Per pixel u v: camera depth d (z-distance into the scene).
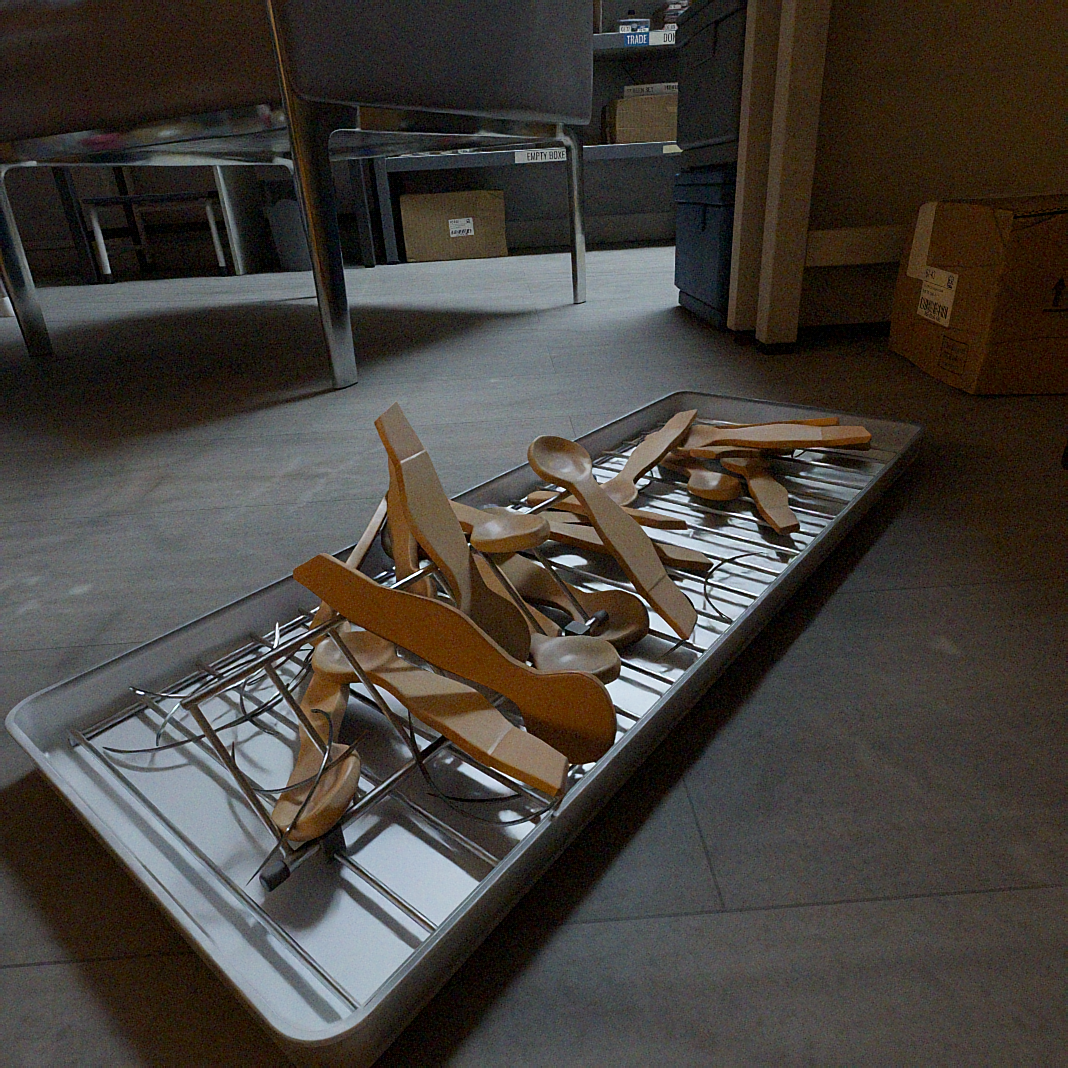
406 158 2.168
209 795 0.275
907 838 0.246
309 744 0.268
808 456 0.565
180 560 0.467
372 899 0.231
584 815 0.246
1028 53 0.820
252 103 0.757
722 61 0.930
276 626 0.361
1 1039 0.202
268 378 0.930
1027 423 0.618
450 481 0.568
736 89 0.902
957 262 0.704
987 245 0.655
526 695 0.270
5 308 1.625
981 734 0.288
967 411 0.656
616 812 0.262
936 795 0.262
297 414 0.768
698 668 0.289
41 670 0.363
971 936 0.213
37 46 0.864
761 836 0.249
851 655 0.339
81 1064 0.195
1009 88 0.835
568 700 0.267
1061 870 0.231
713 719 0.304
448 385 0.846
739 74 0.894
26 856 0.259
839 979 0.204
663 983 0.206
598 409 0.725
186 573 0.451
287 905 0.231
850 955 0.210
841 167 0.863
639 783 0.274
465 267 2.092
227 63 0.740
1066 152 0.867
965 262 0.689
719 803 0.264
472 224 2.282
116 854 0.222
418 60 0.849
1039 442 0.576
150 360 1.081
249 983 0.182
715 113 0.971
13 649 0.382
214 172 2.113
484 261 2.229
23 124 0.937
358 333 1.195
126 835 0.260
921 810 0.256
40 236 2.561
